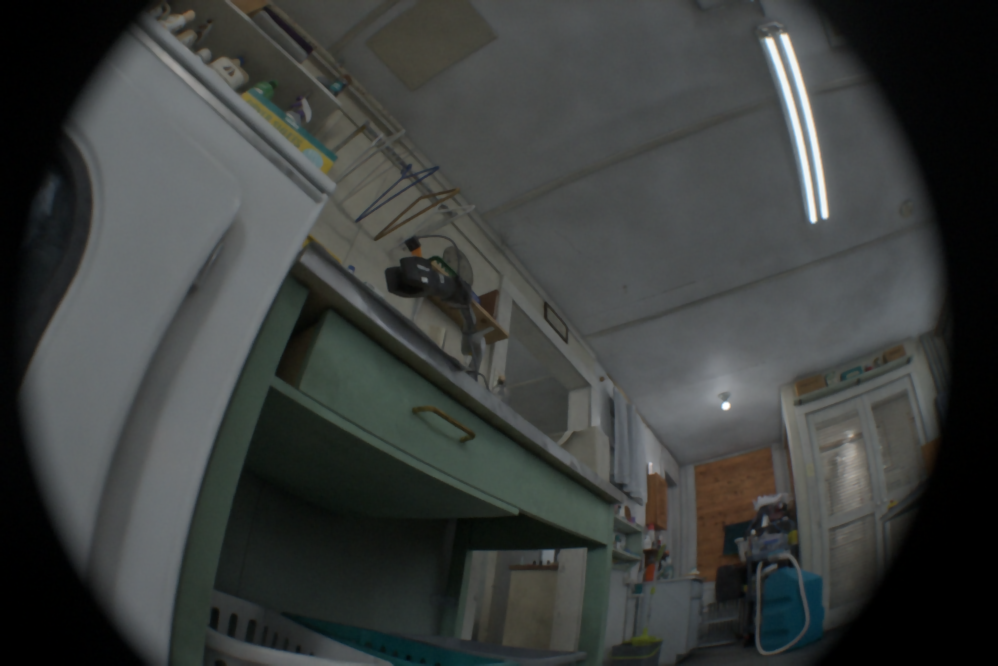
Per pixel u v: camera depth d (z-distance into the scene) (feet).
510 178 6.846
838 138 4.620
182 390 0.910
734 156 5.652
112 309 0.696
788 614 5.847
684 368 10.517
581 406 9.580
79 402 0.576
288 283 1.768
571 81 5.280
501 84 5.479
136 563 0.630
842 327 8.204
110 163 0.704
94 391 0.617
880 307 7.295
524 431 2.813
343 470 2.371
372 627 3.538
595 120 5.741
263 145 1.302
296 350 1.965
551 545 4.101
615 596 8.267
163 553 0.708
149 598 0.614
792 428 9.781
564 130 5.975
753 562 9.789
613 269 8.173
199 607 0.982
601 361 10.699
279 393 1.628
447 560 4.727
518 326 8.327
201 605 0.992
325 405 1.771
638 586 9.023
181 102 1.009
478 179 6.937
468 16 4.600
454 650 2.685
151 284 0.802
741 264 7.444
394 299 5.339
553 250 8.010
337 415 1.813
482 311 5.983
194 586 1.007
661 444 14.328
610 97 5.377
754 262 7.325
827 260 6.728
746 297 8.130
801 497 8.531
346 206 5.037
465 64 5.261
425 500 2.643
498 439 2.740
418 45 5.023
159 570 0.677
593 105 5.540
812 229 6.297
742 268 7.520
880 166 4.594
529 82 5.396
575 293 8.867
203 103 1.091
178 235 0.888
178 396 0.896
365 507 3.169
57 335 0.552
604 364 10.789
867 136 4.288
